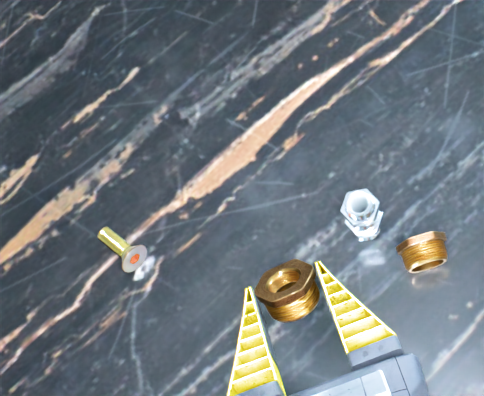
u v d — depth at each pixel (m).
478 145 1.090
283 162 1.095
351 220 1.003
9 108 1.134
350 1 1.154
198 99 1.124
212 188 1.089
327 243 1.063
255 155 1.099
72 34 1.160
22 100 1.136
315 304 0.824
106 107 1.127
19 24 1.168
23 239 1.082
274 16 1.153
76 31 1.161
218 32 1.150
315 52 1.136
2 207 1.095
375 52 1.132
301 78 1.126
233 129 1.110
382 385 0.677
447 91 1.112
